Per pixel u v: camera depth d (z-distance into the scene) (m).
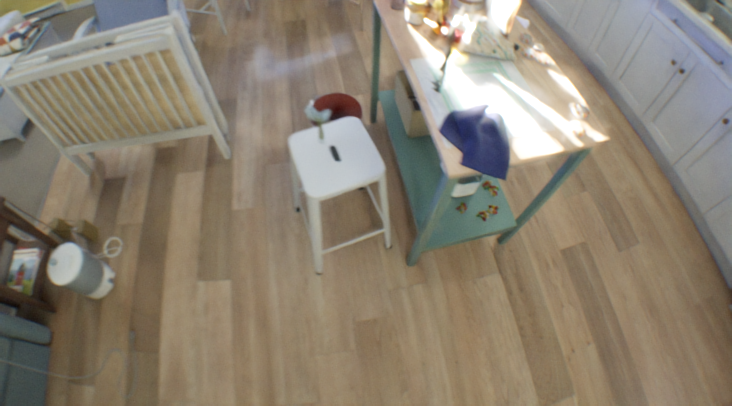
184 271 1.528
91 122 1.625
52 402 1.059
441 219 1.362
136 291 1.460
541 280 1.328
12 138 2.252
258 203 1.756
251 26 2.840
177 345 1.290
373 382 1.155
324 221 1.661
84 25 1.907
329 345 1.273
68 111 1.539
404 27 1.186
